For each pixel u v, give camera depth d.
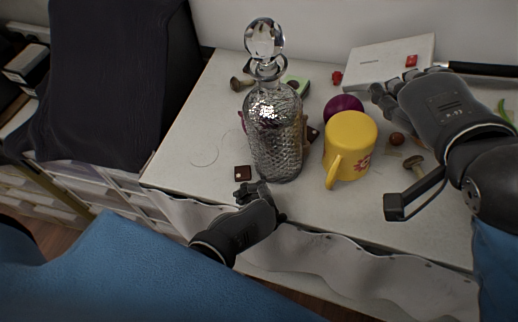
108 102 0.806
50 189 1.339
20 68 0.957
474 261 0.309
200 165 0.677
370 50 0.684
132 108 0.790
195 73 0.912
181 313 0.145
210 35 0.850
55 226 1.869
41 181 1.296
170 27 0.769
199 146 0.704
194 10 0.811
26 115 1.012
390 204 0.337
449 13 0.645
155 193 0.680
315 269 0.815
